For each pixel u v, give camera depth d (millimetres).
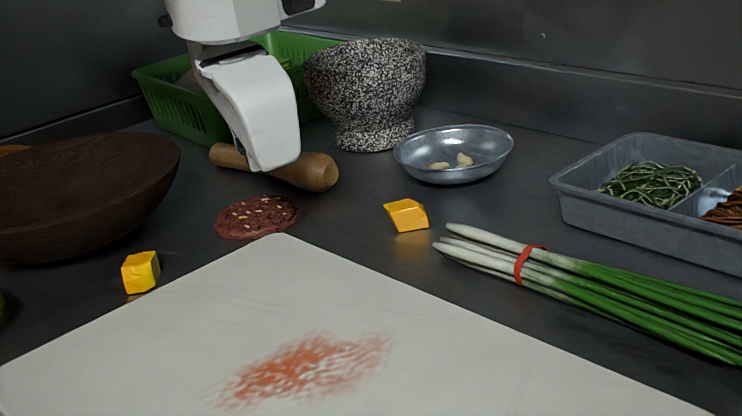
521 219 761
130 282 722
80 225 731
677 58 807
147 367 594
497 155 876
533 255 646
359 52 1024
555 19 900
